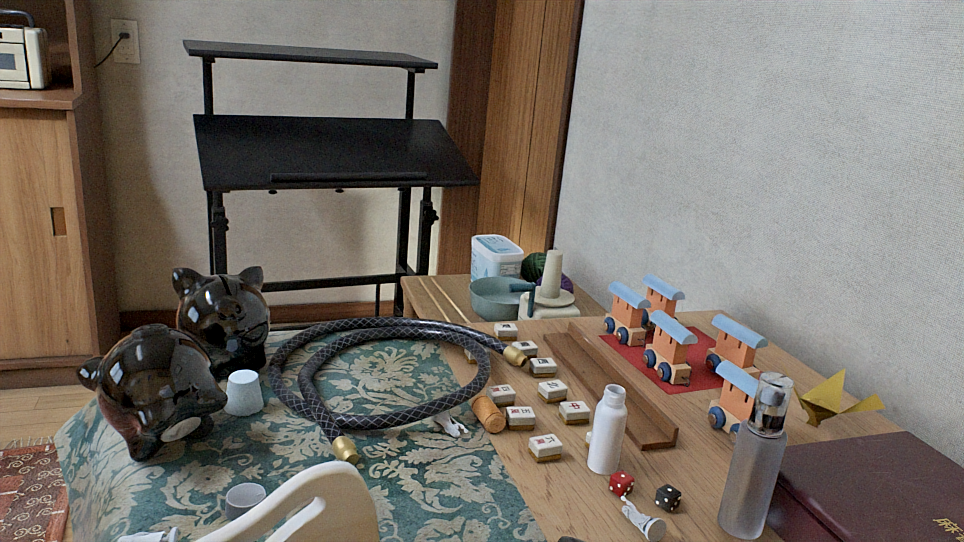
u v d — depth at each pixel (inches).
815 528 22.03
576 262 62.75
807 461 24.19
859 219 33.91
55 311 80.27
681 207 47.58
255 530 12.84
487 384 31.59
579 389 31.88
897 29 31.69
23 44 75.10
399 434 27.28
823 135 35.86
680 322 40.12
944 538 20.99
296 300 103.64
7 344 79.95
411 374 31.78
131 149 89.96
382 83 96.51
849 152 34.36
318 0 90.48
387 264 105.98
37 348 81.08
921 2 30.55
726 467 27.16
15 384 81.46
